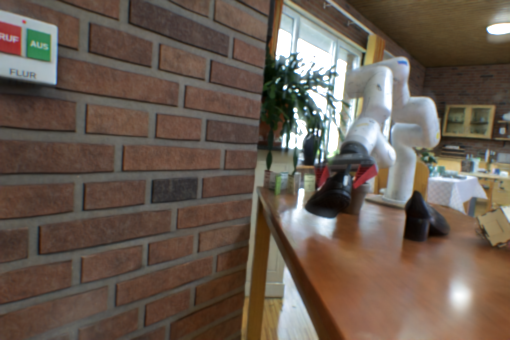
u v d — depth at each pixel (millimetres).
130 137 615
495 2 4365
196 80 712
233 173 836
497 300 531
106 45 558
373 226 954
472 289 566
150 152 647
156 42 630
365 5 4821
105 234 598
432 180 2889
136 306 672
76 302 575
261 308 1532
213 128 761
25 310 516
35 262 522
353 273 589
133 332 674
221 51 749
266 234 1496
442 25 5310
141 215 649
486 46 6132
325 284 533
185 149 710
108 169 587
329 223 942
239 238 880
